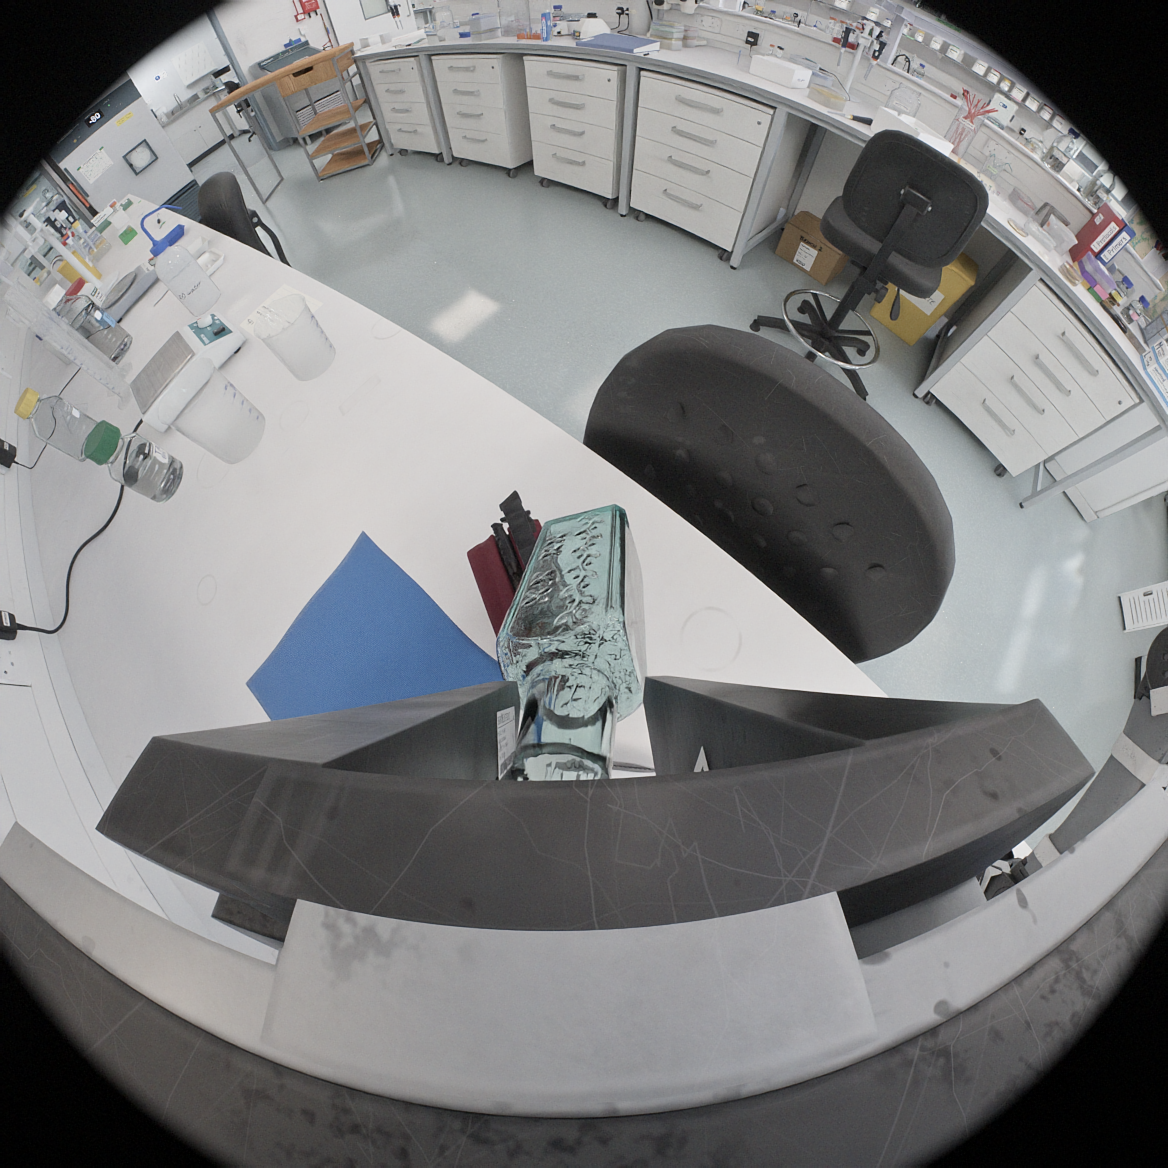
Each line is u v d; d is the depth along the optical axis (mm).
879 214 733
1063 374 813
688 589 388
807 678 366
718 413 328
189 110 2083
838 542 333
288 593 395
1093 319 573
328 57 1134
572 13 1055
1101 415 758
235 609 392
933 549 256
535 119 1399
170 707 367
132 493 436
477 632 383
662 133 1189
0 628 263
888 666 1228
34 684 298
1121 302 580
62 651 383
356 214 1875
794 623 378
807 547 369
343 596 392
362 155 2043
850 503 300
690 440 370
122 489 435
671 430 371
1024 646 1214
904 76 627
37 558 416
